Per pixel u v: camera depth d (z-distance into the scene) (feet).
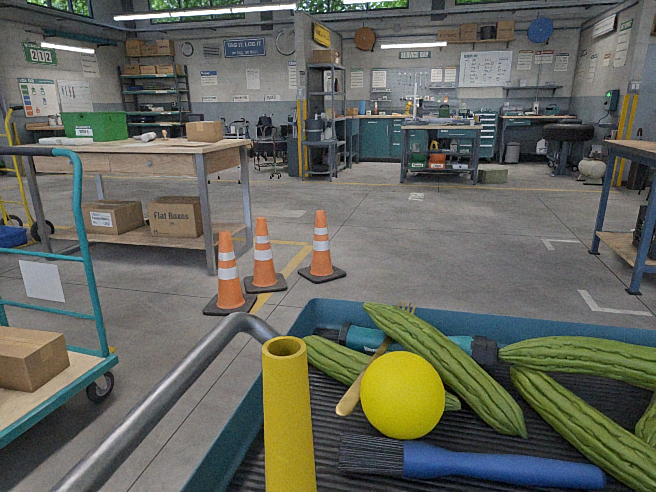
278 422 0.547
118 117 11.141
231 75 31.010
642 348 1.263
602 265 10.260
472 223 13.928
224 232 7.936
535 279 9.506
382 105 29.036
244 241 12.395
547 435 1.243
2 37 23.148
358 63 28.676
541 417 1.314
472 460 1.078
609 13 20.964
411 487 1.081
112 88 31.086
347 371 1.423
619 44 19.495
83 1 59.801
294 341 0.565
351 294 8.878
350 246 11.847
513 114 25.909
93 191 19.941
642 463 1.013
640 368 1.231
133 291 9.153
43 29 25.425
